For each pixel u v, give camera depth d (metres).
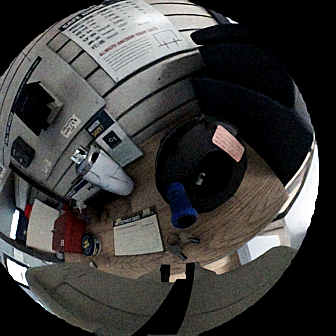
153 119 0.398
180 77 0.287
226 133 0.107
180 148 0.117
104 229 0.305
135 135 0.435
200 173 0.159
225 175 0.144
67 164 0.441
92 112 0.307
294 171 0.055
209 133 0.109
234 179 0.133
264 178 0.131
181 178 0.133
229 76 0.134
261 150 0.166
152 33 0.141
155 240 0.205
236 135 0.105
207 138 0.111
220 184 0.149
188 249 0.161
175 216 0.084
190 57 0.222
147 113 0.376
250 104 0.128
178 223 0.091
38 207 0.400
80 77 0.207
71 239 0.279
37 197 0.541
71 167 0.460
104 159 0.242
